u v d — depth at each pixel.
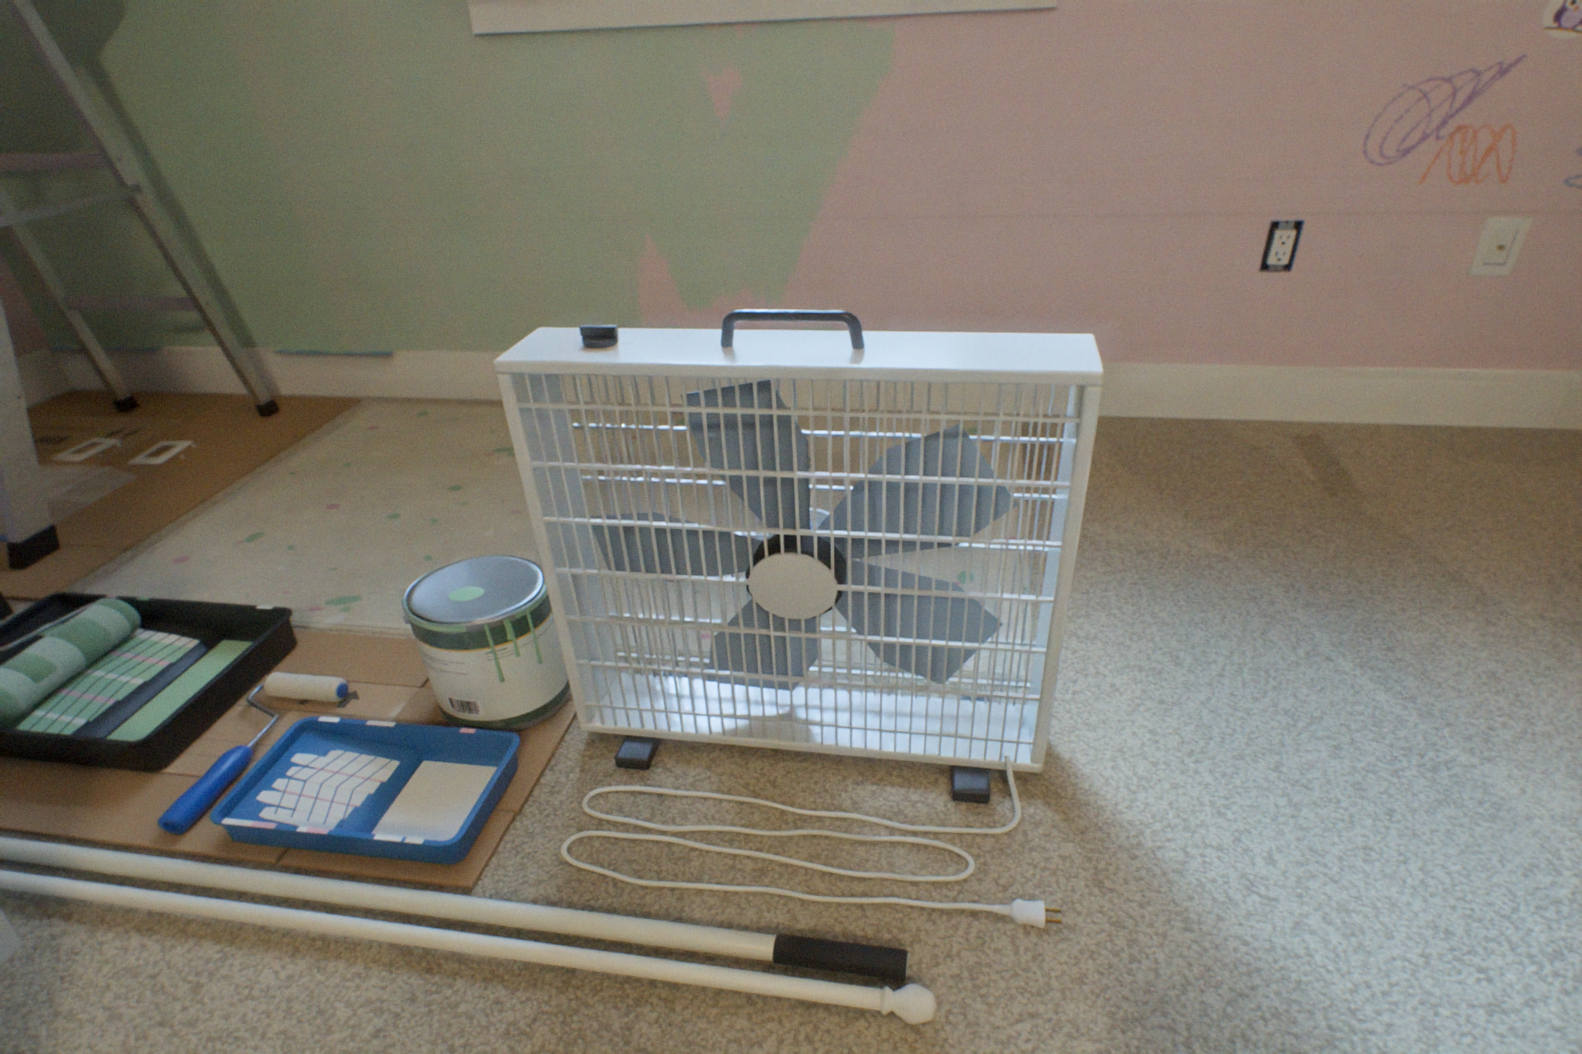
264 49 1.885
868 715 1.146
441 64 1.843
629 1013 0.853
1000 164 1.774
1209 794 1.056
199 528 1.721
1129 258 1.830
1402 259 1.749
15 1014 0.876
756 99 1.782
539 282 2.071
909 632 1.060
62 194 2.149
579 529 1.078
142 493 1.848
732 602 1.434
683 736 1.134
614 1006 0.859
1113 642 1.309
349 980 0.893
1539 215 1.671
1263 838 0.999
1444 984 0.847
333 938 0.935
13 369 1.574
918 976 0.874
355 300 2.176
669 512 1.073
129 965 0.918
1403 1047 0.798
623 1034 0.835
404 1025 0.851
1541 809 1.019
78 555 1.637
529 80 1.832
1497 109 1.592
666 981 0.879
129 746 1.100
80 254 2.232
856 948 0.871
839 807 1.061
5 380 1.561
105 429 2.160
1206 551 1.510
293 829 0.990
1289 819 1.020
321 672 1.309
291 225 2.095
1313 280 1.796
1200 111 1.668
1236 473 1.747
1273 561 1.476
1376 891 0.935
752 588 0.987
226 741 1.189
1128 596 1.407
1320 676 1.227
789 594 0.983
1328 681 1.218
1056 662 0.972
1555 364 1.808
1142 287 1.857
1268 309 1.840
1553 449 1.781
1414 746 1.109
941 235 1.866
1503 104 1.587
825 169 1.832
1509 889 0.931
